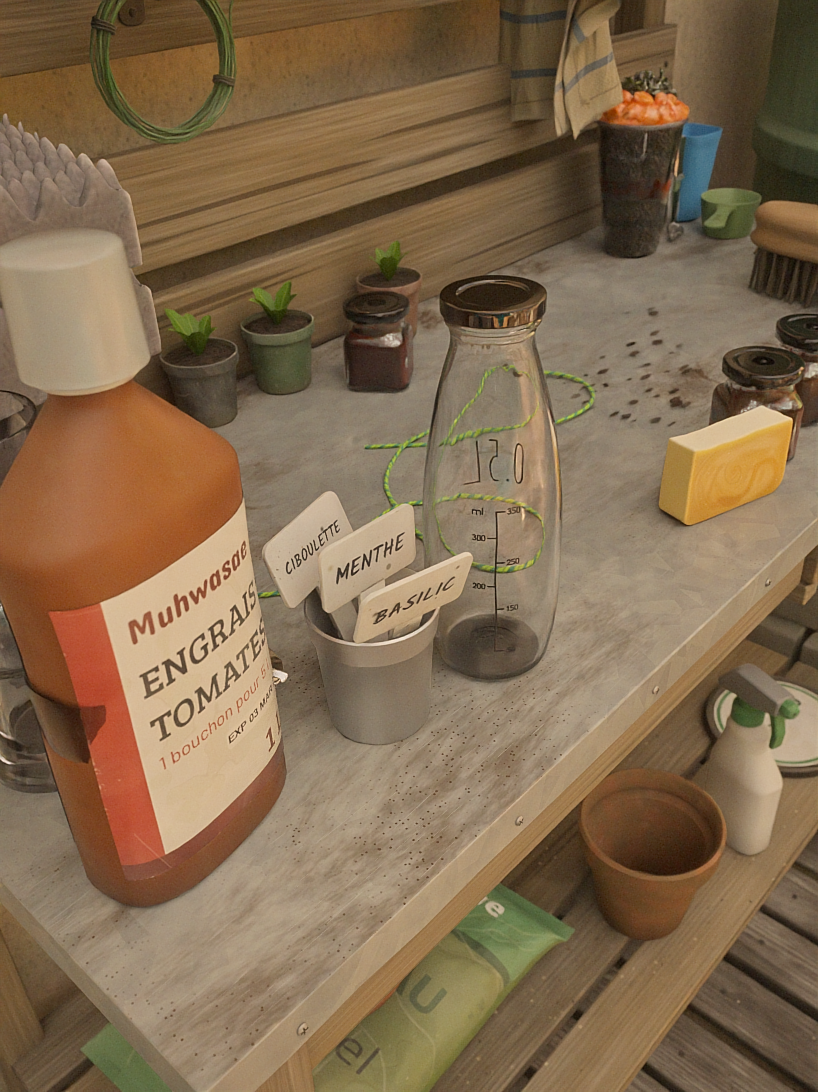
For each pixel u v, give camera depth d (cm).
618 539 65.6
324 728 52.2
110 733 37.7
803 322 76.6
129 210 49.4
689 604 59.7
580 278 106.7
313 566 49.4
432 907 45.0
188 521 36.7
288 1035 39.7
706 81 143.5
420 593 45.6
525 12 96.0
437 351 92.2
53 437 34.1
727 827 118.0
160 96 82.9
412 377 87.7
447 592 47.2
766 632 163.1
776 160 131.3
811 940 139.5
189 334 79.5
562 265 110.4
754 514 67.5
